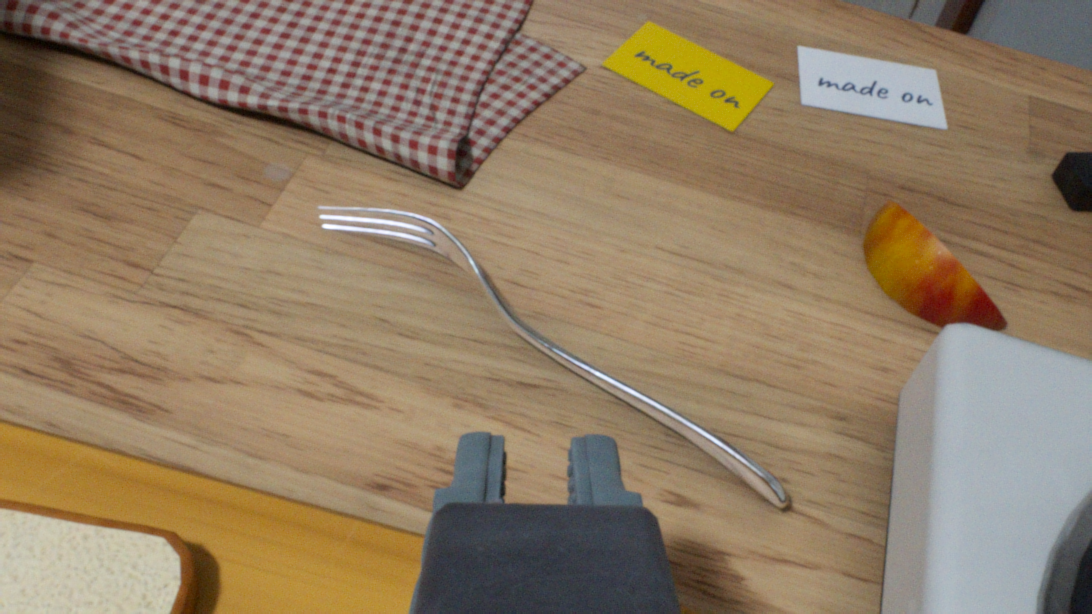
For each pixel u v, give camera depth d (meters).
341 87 0.456
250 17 0.478
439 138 0.426
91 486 0.312
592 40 0.504
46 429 0.337
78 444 0.320
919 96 0.510
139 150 0.419
